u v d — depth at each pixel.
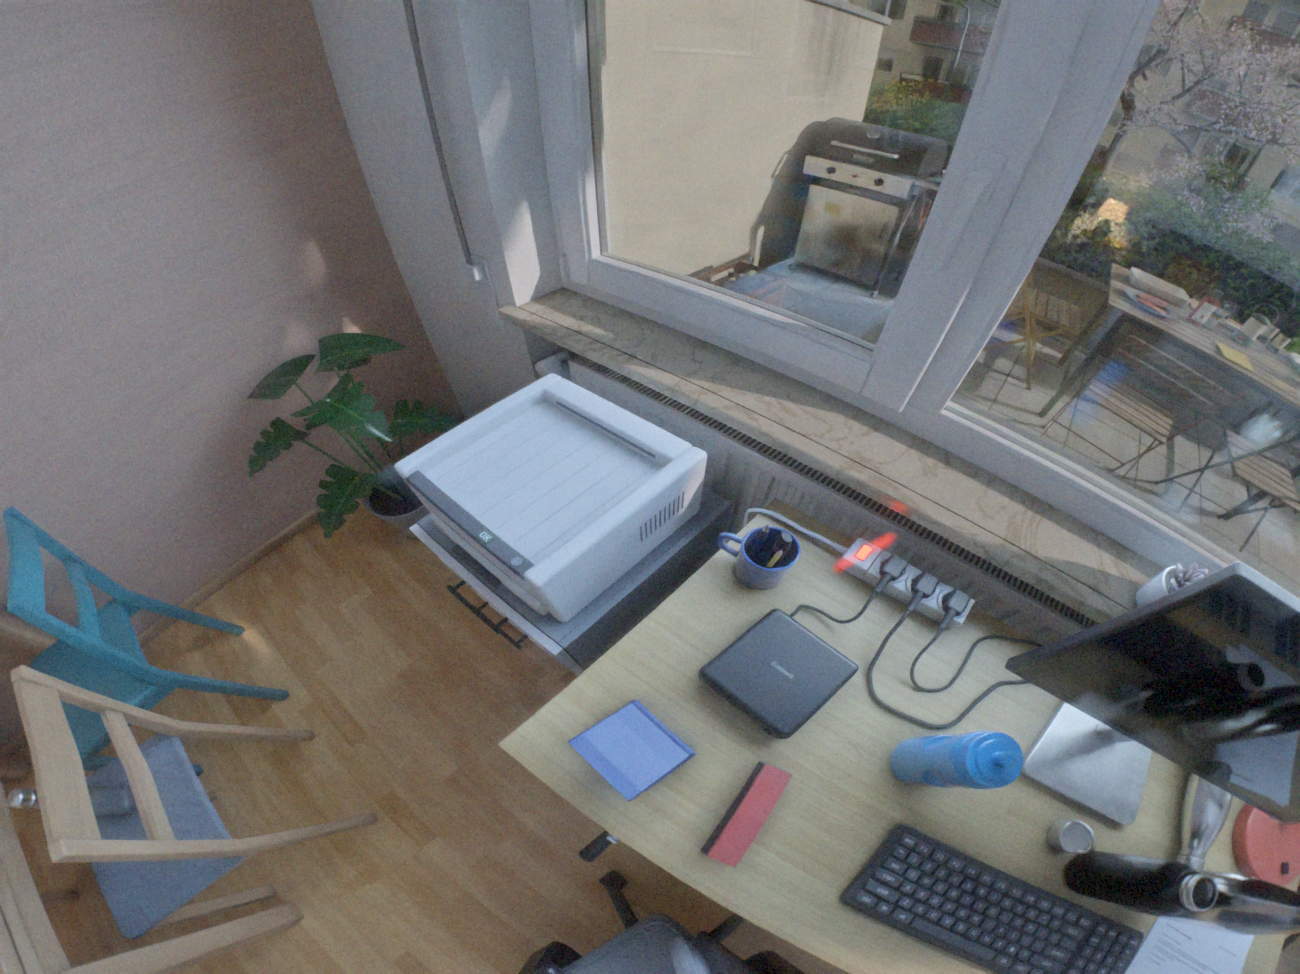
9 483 0.652
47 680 0.413
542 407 0.868
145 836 0.506
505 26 0.522
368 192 1.012
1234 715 0.292
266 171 0.785
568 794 0.500
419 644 1.278
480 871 0.870
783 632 0.612
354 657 1.229
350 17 0.553
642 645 0.641
